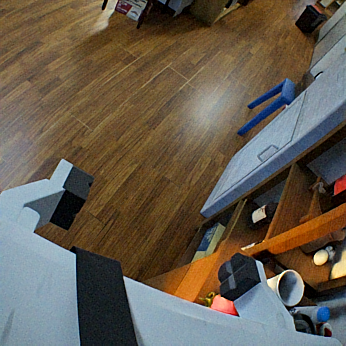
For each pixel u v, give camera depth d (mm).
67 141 1548
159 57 2122
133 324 61
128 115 1776
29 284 53
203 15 2569
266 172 1199
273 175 1067
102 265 69
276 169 1158
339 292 726
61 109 1615
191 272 758
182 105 1983
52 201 92
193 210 1669
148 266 1434
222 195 1468
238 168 1557
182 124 1908
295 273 563
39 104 1571
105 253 1380
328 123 884
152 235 1513
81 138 1589
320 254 778
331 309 705
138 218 1524
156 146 1757
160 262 1467
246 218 1203
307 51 3416
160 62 2099
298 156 954
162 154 1749
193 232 1610
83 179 104
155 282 1014
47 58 1731
